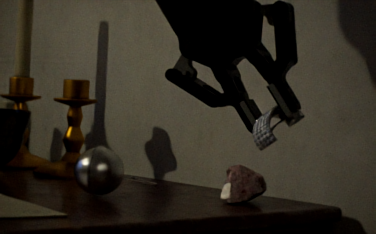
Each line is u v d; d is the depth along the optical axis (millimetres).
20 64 1229
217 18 846
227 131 1103
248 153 1078
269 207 928
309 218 924
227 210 889
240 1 838
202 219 830
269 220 886
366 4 962
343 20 983
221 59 841
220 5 843
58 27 1351
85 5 1306
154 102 1197
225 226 847
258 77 1069
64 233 729
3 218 758
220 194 1024
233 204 939
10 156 1098
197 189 1064
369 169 956
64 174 1110
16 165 1198
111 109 1259
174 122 1169
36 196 922
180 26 860
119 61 1249
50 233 721
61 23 1346
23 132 1111
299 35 1026
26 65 1231
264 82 1062
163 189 1046
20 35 1228
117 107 1250
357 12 970
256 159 1069
